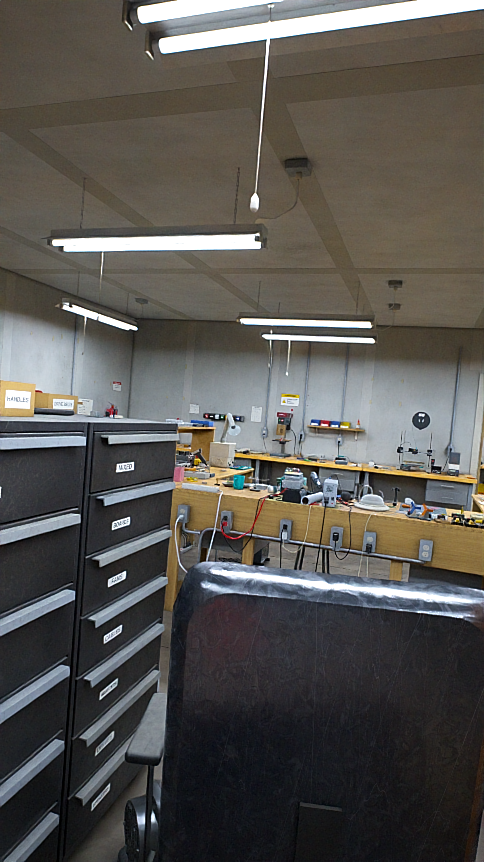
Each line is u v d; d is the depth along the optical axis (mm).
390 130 2223
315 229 3463
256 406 7164
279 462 7079
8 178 3056
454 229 3261
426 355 6489
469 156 2380
